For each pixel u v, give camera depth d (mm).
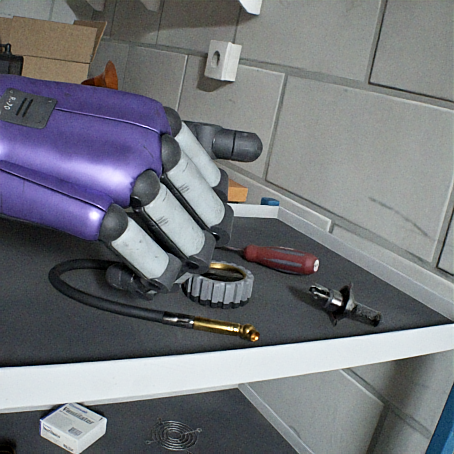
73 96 421
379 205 879
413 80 821
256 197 1171
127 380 428
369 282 770
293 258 713
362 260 830
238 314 592
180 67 1493
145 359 431
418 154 814
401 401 823
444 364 760
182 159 429
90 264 615
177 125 445
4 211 381
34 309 512
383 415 855
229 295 588
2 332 460
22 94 408
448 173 767
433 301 716
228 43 1211
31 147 383
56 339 470
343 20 956
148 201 400
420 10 807
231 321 573
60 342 466
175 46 1524
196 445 907
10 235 678
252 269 732
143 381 435
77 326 499
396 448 824
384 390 854
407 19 829
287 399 1061
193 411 999
